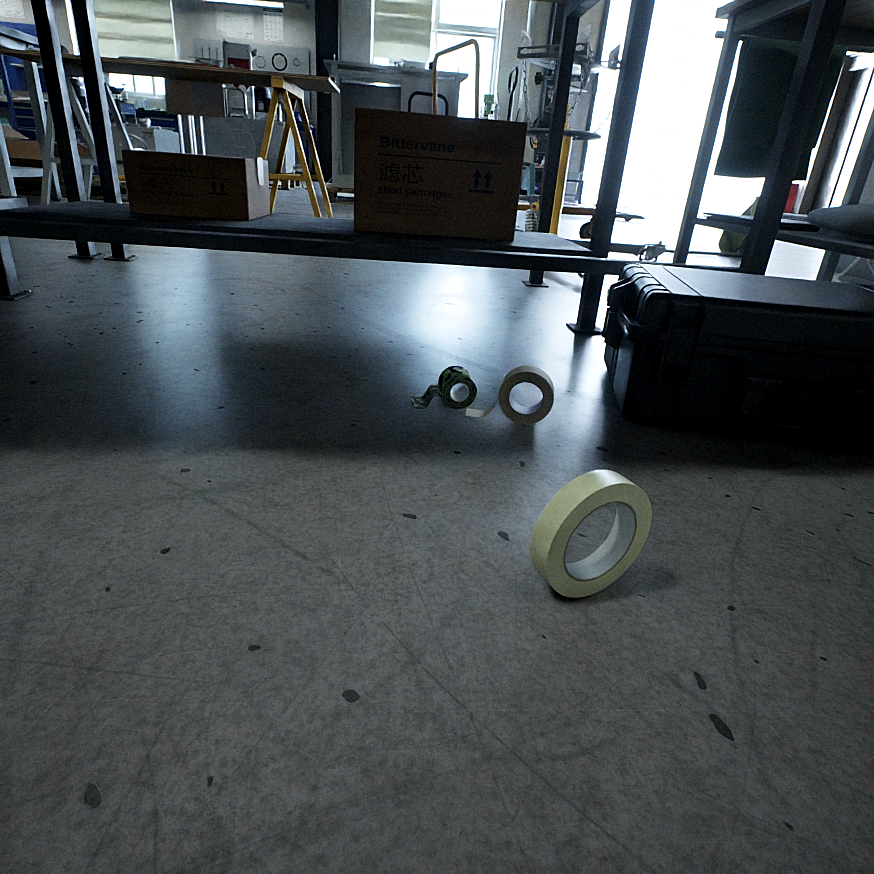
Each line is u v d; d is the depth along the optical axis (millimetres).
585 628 487
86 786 339
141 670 417
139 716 383
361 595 505
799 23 1607
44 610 464
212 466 695
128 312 1309
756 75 1742
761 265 1243
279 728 382
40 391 865
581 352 1266
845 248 1177
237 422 813
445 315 1498
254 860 310
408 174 1347
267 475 684
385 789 350
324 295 1618
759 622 509
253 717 389
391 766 363
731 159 1882
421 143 1322
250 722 385
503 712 405
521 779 361
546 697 420
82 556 527
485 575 542
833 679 454
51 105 1707
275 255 2212
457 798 348
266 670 425
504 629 479
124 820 324
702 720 411
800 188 10110
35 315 1235
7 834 313
